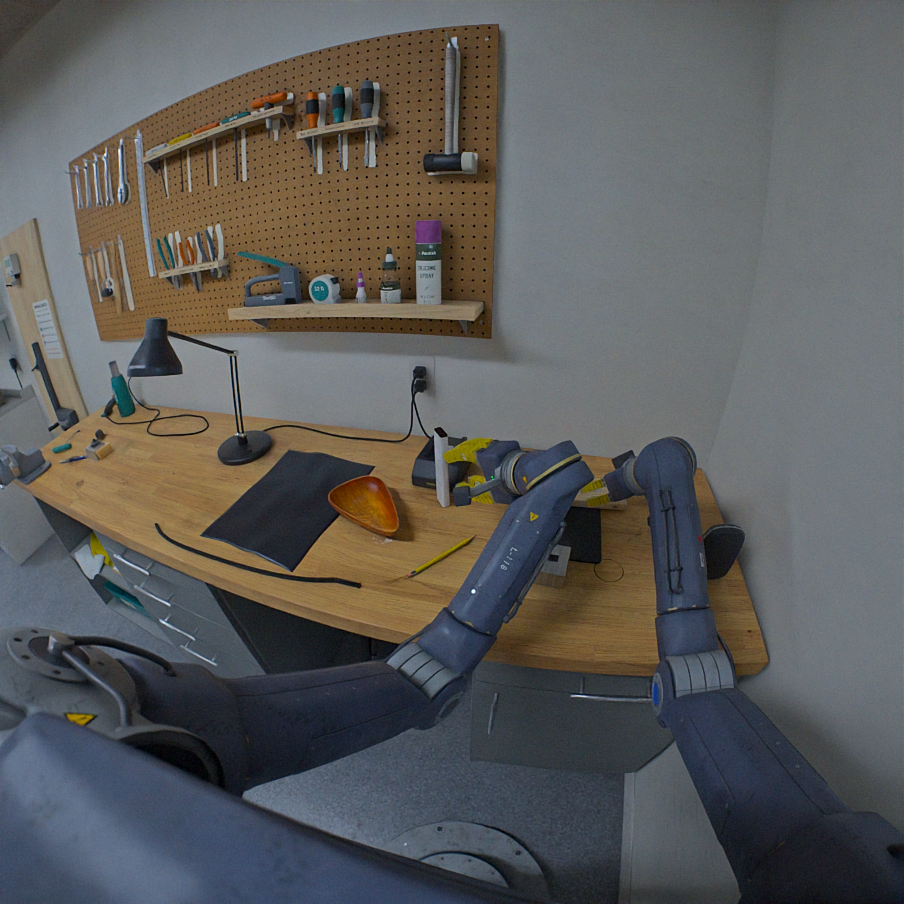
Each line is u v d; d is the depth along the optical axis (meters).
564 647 0.599
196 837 0.056
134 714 0.131
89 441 1.090
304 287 0.975
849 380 0.449
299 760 0.248
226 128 0.715
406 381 1.090
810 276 0.541
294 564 0.729
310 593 0.676
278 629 1.058
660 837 0.657
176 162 0.814
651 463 0.602
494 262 0.888
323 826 0.864
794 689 0.449
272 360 1.135
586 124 0.680
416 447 1.097
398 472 1.000
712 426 0.978
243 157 0.799
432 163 0.730
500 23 0.577
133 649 0.181
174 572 0.796
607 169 0.725
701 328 0.860
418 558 0.765
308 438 1.128
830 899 0.078
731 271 0.773
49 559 1.584
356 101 0.703
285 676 0.301
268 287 0.991
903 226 0.295
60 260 1.071
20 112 0.715
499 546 0.524
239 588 0.683
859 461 0.418
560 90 0.648
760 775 0.193
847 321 0.447
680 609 0.478
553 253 0.851
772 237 0.663
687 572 0.499
